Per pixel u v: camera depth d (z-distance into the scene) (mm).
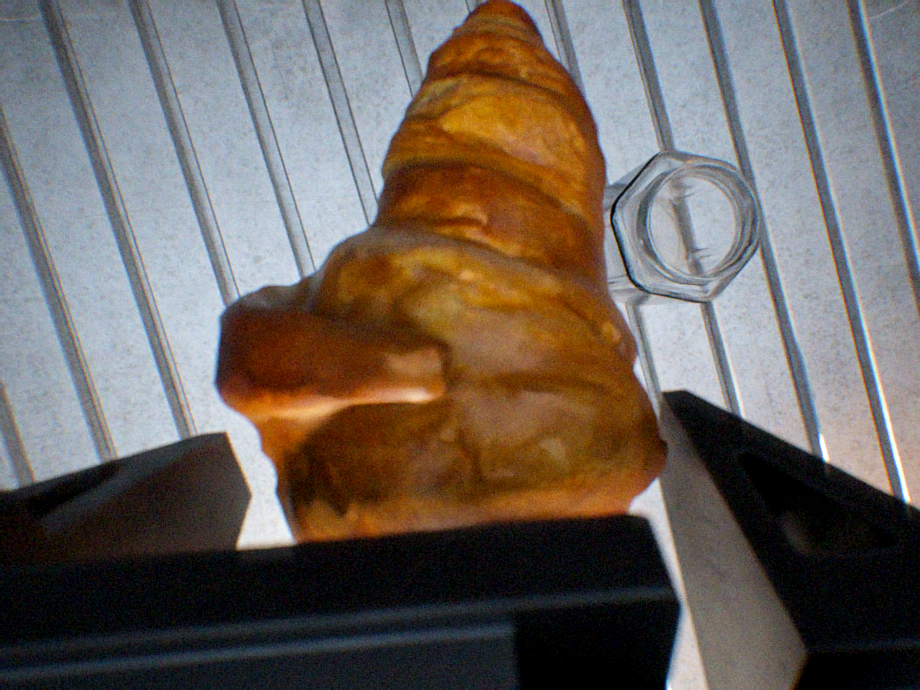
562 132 101
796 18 390
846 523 75
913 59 398
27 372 356
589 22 378
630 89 382
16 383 355
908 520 72
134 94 355
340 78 367
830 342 401
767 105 391
